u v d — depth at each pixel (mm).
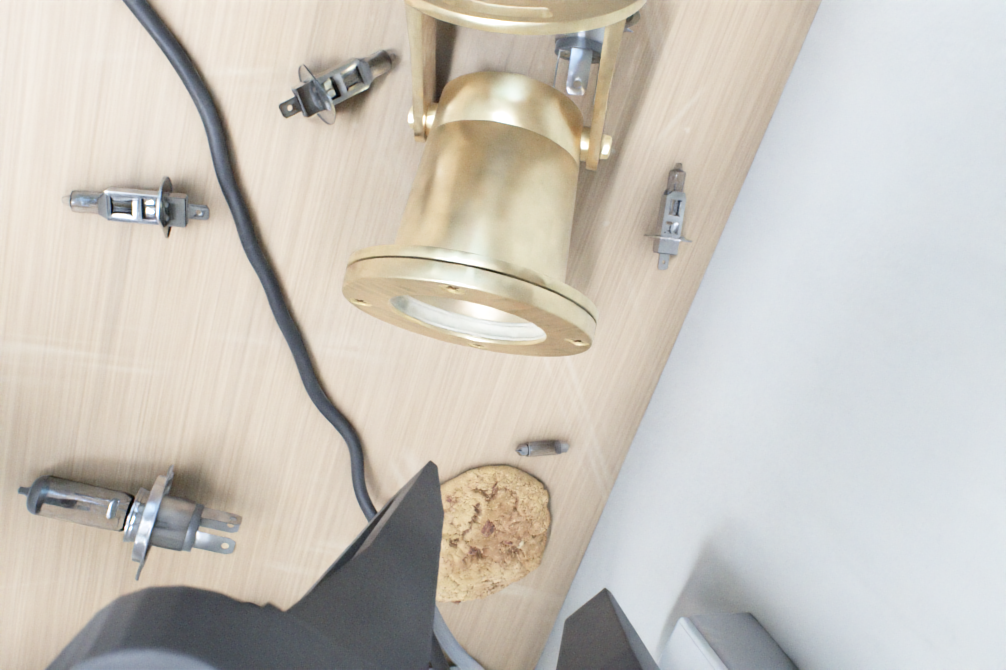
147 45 298
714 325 437
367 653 75
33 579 379
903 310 339
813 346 377
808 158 393
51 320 329
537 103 306
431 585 95
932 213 332
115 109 304
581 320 292
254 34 310
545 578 511
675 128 399
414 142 353
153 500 350
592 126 316
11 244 311
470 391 424
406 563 95
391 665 77
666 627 441
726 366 425
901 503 329
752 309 414
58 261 320
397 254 278
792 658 366
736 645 363
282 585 435
